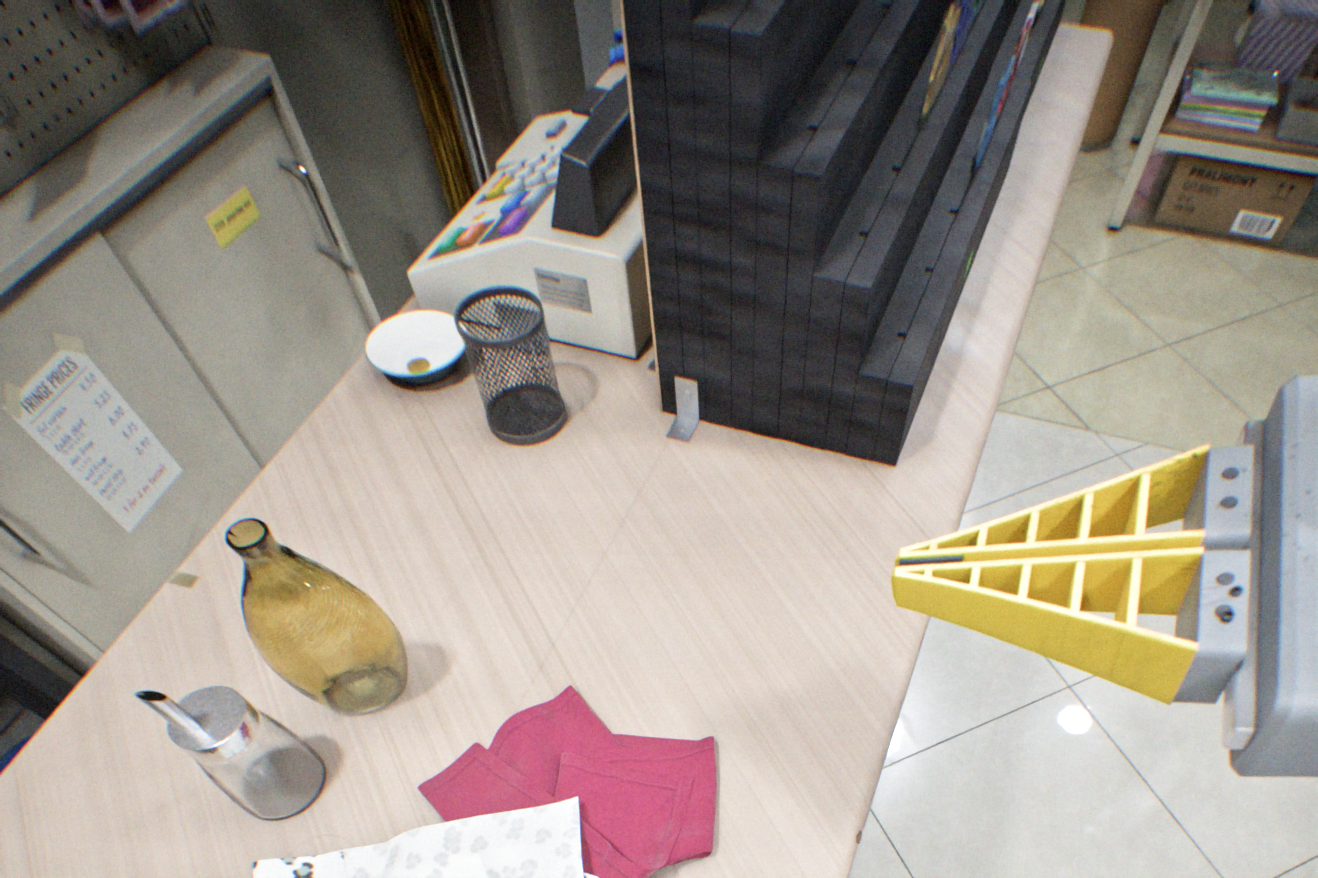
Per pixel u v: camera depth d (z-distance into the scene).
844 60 0.580
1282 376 2.109
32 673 1.061
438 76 1.574
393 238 1.668
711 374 0.673
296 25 1.325
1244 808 1.553
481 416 0.727
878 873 1.501
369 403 0.736
